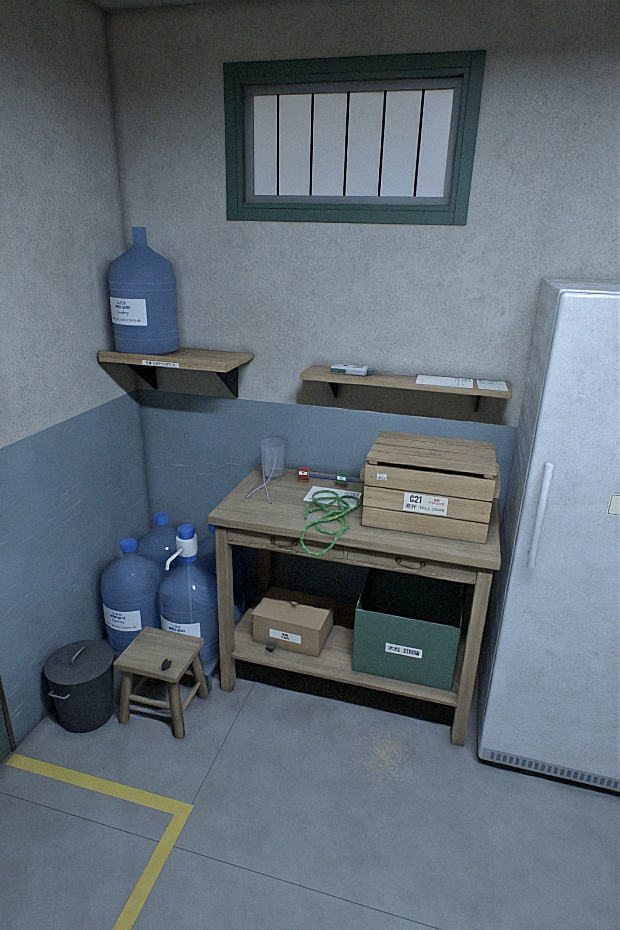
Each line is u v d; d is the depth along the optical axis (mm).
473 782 2110
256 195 2283
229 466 2724
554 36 1835
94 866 1799
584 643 1875
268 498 2316
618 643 1843
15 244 1891
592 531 1738
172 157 2290
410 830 1934
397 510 2138
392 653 2265
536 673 1962
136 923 1655
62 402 2209
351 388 2427
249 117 2189
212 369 2239
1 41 1742
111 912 1680
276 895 1734
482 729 2122
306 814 1978
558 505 1738
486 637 2428
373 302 2278
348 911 1698
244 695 2478
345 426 2495
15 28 1786
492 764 2184
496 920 1685
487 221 2070
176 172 2306
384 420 2438
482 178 2027
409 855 1856
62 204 2077
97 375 2398
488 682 2122
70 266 2158
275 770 2137
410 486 2017
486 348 2225
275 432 2596
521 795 2066
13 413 1974
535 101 1908
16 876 1766
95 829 1910
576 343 1567
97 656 2281
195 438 2720
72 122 2075
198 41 2117
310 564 2796
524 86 1902
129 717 2337
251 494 2360
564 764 2063
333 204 2187
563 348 1580
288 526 2110
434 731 2323
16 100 1823
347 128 2116
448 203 2110
